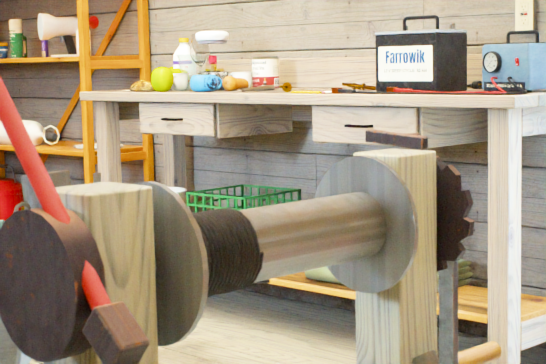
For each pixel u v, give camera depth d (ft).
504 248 11.017
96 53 18.209
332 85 14.480
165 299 4.360
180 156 16.546
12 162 20.529
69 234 3.904
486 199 13.105
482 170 13.102
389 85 12.258
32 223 3.986
